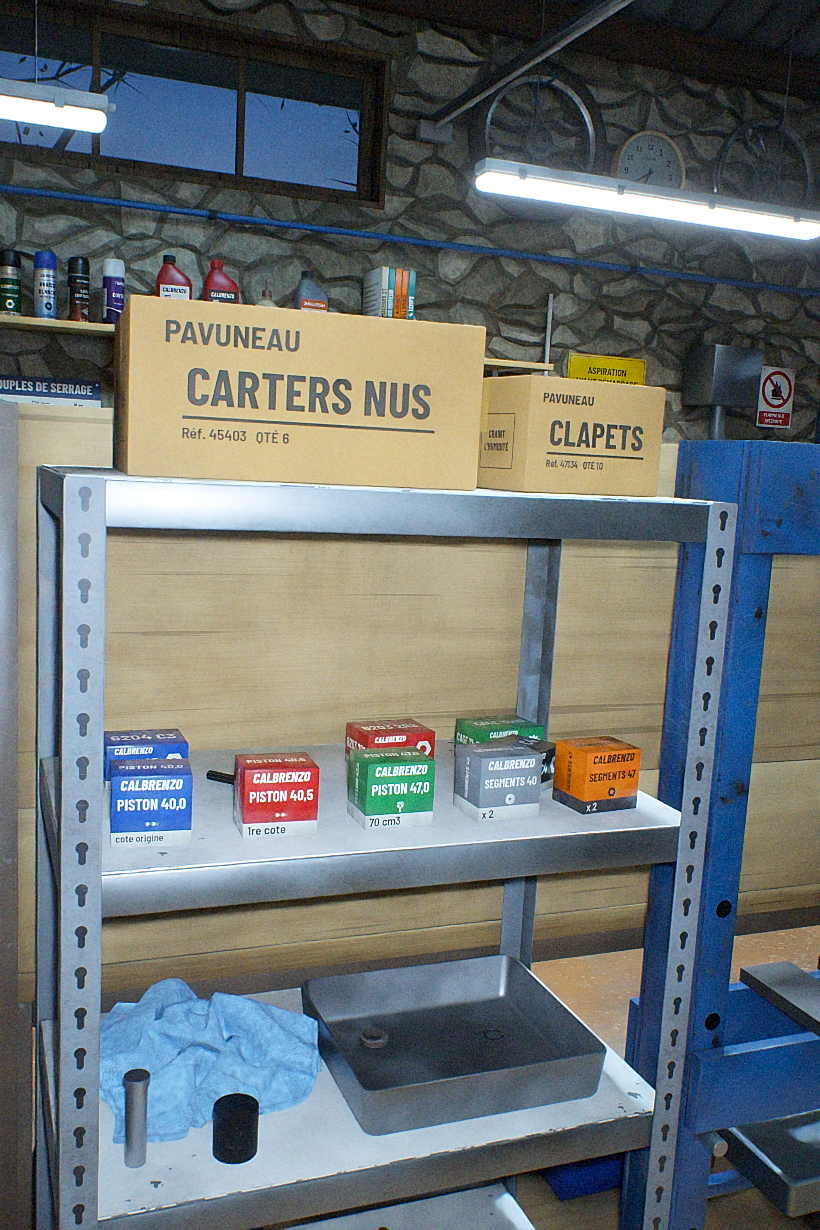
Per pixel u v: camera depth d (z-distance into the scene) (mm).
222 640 1445
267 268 3704
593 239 4115
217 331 1007
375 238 3768
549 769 1306
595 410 1175
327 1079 1288
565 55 3962
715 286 4334
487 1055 1353
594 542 1622
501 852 1129
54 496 1052
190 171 3643
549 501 1085
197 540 1412
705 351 4202
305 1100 1244
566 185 3309
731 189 4291
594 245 4120
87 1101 1009
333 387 1047
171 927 1482
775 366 4494
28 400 3497
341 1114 1221
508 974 1498
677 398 4353
